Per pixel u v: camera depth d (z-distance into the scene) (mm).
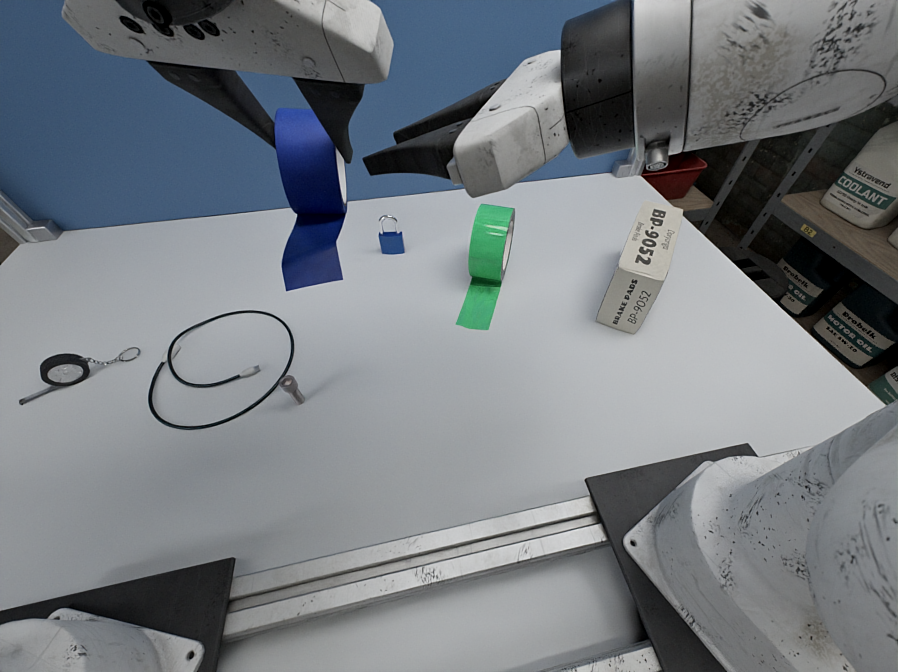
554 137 171
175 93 580
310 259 246
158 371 487
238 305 573
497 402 461
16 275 619
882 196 1115
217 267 631
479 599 333
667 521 299
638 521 331
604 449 422
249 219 725
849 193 1189
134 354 512
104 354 512
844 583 98
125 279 612
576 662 294
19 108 558
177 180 673
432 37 592
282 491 393
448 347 518
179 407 459
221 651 311
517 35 613
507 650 310
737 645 249
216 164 666
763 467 287
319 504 385
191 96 587
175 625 286
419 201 766
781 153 1705
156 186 674
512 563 316
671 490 348
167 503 387
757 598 234
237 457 418
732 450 373
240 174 687
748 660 246
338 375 488
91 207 679
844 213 1212
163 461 415
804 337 527
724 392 469
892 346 1191
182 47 180
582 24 166
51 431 439
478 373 489
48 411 456
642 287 469
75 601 296
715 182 2068
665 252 486
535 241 675
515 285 599
